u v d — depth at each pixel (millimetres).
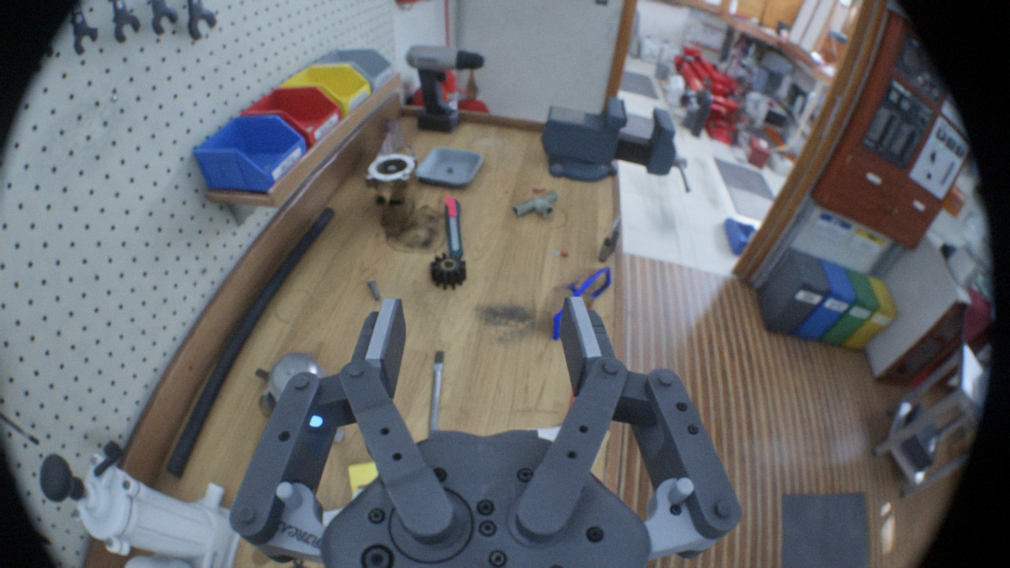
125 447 339
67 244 230
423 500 81
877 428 1306
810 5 2218
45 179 185
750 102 3813
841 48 2341
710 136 3245
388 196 607
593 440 97
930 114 747
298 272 627
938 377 1012
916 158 927
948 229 1111
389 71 618
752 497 1184
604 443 453
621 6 1096
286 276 607
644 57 4480
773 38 2801
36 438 189
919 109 771
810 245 1603
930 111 738
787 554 1010
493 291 616
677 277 1900
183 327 427
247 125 434
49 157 183
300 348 534
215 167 393
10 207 149
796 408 1419
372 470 381
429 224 711
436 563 76
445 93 1037
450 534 81
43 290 206
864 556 910
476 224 715
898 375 1484
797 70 3235
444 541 80
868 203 1190
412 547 79
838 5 1825
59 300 228
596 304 607
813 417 1384
